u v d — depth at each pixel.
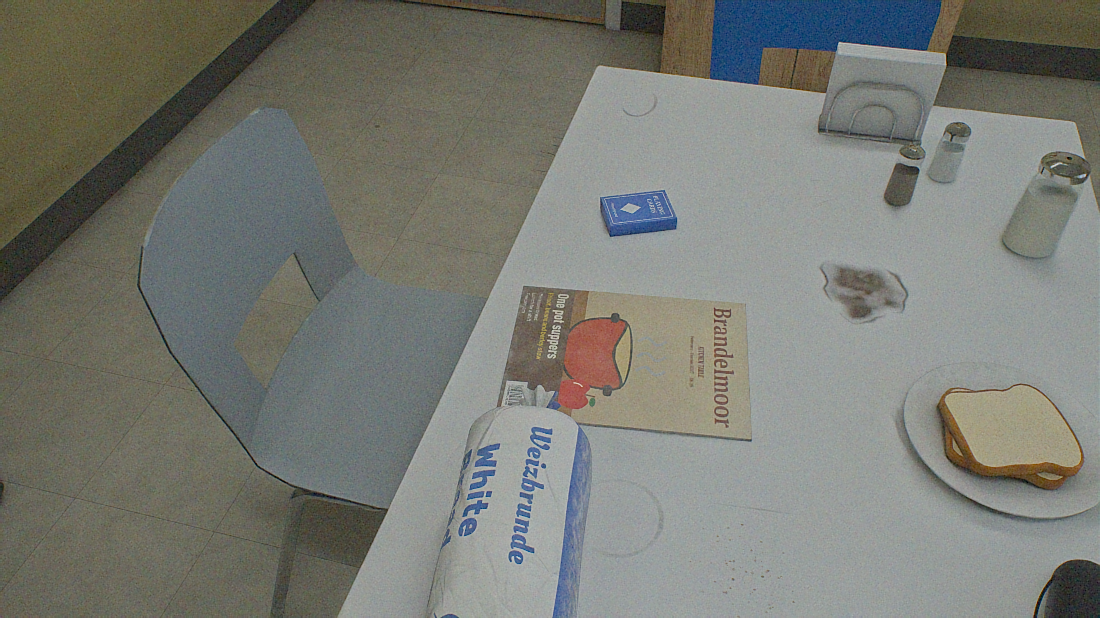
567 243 1.174
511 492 0.745
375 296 1.494
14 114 2.123
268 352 2.039
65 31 2.228
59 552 1.676
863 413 0.962
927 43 1.713
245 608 1.588
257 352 2.039
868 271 1.126
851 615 0.796
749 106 1.414
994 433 0.896
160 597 1.606
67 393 1.957
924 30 1.704
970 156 1.306
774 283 1.113
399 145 2.646
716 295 1.098
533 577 0.691
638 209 1.194
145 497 1.760
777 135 1.353
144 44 2.505
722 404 0.966
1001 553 0.840
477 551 0.706
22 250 2.212
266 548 1.674
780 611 0.799
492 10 3.254
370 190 2.485
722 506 0.878
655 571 0.828
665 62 2.739
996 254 1.148
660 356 1.018
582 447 0.807
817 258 1.146
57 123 2.252
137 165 2.556
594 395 0.977
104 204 2.447
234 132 1.210
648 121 1.386
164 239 1.078
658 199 1.209
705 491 0.891
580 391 0.981
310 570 1.640
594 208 1.228
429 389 1.389
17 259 2.202
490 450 0.781
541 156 2.598
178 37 2.638
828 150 1.322
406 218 2.392
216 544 1.682
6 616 1.587
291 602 1.595
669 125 1.377
